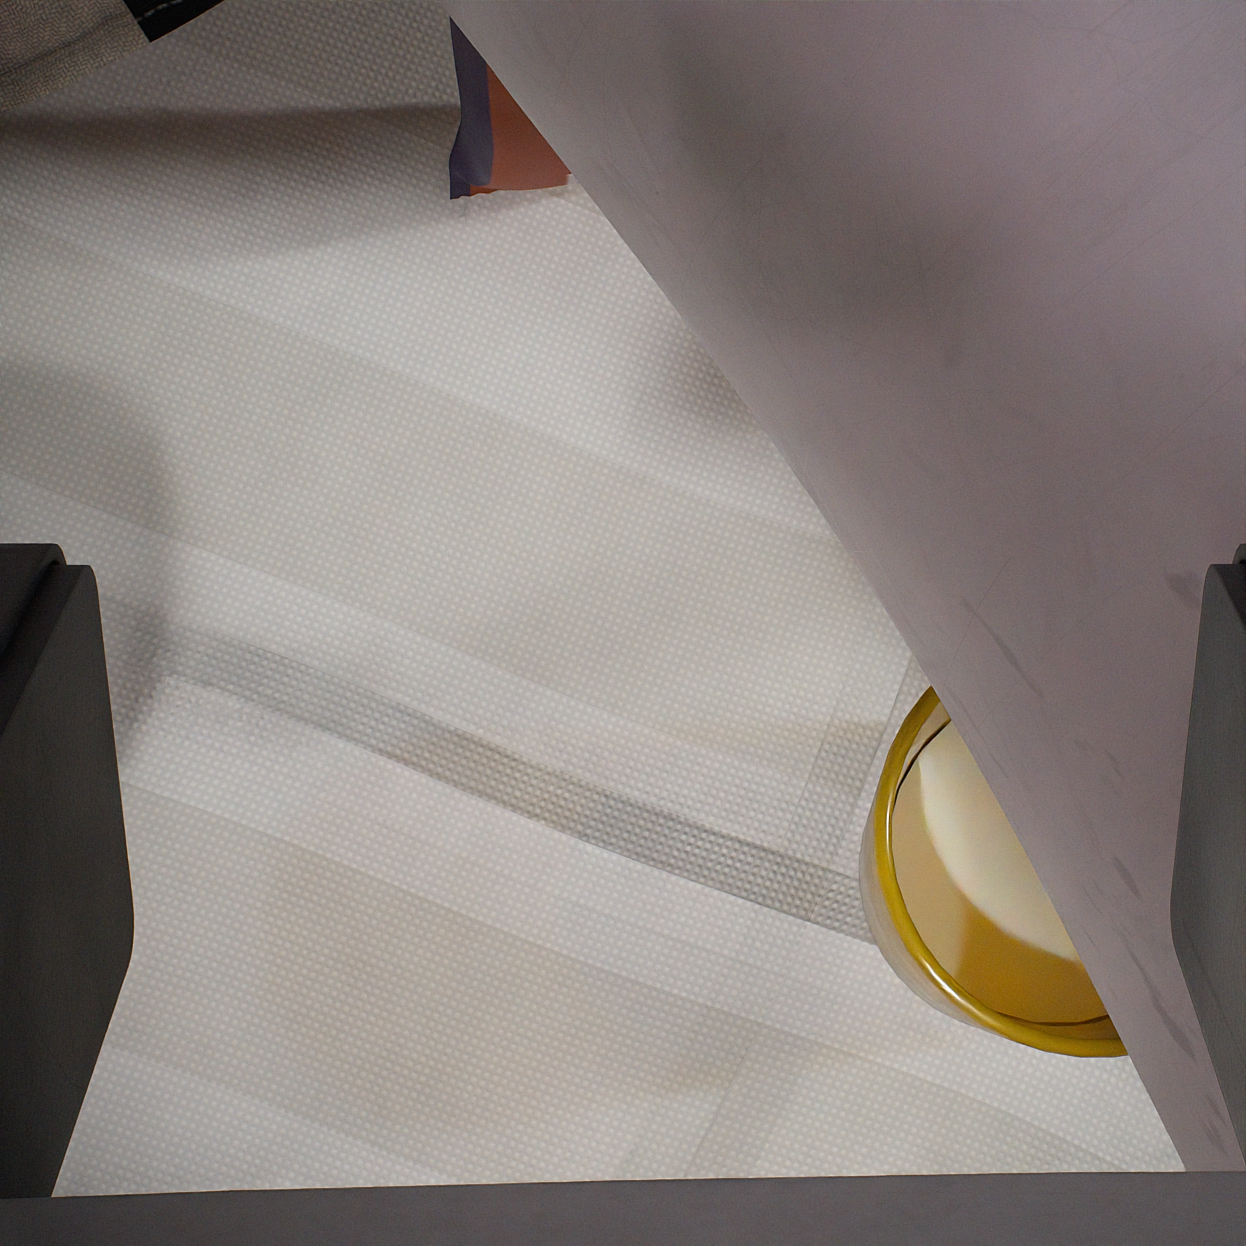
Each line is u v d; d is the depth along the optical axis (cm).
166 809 44.8
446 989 44.7
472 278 47.6
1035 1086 45.5
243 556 45.9
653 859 45.6
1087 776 21.3
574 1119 44.4
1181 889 16.6
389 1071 44.2
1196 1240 9.0
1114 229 19.2
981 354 19.9
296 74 48.0
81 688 14.9
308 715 45.4
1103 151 19.0
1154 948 21.6
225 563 45.8
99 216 47.0
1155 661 20.2
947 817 42.5
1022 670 21.3
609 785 45.8
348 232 47.5
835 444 21.6
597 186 22.4
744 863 45.8
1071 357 19.6
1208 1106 22.1
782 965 45.5
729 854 45.8
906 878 42.1
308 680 45.6
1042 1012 41.9
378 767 45.4
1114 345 19.4
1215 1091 21.9
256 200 47.4
